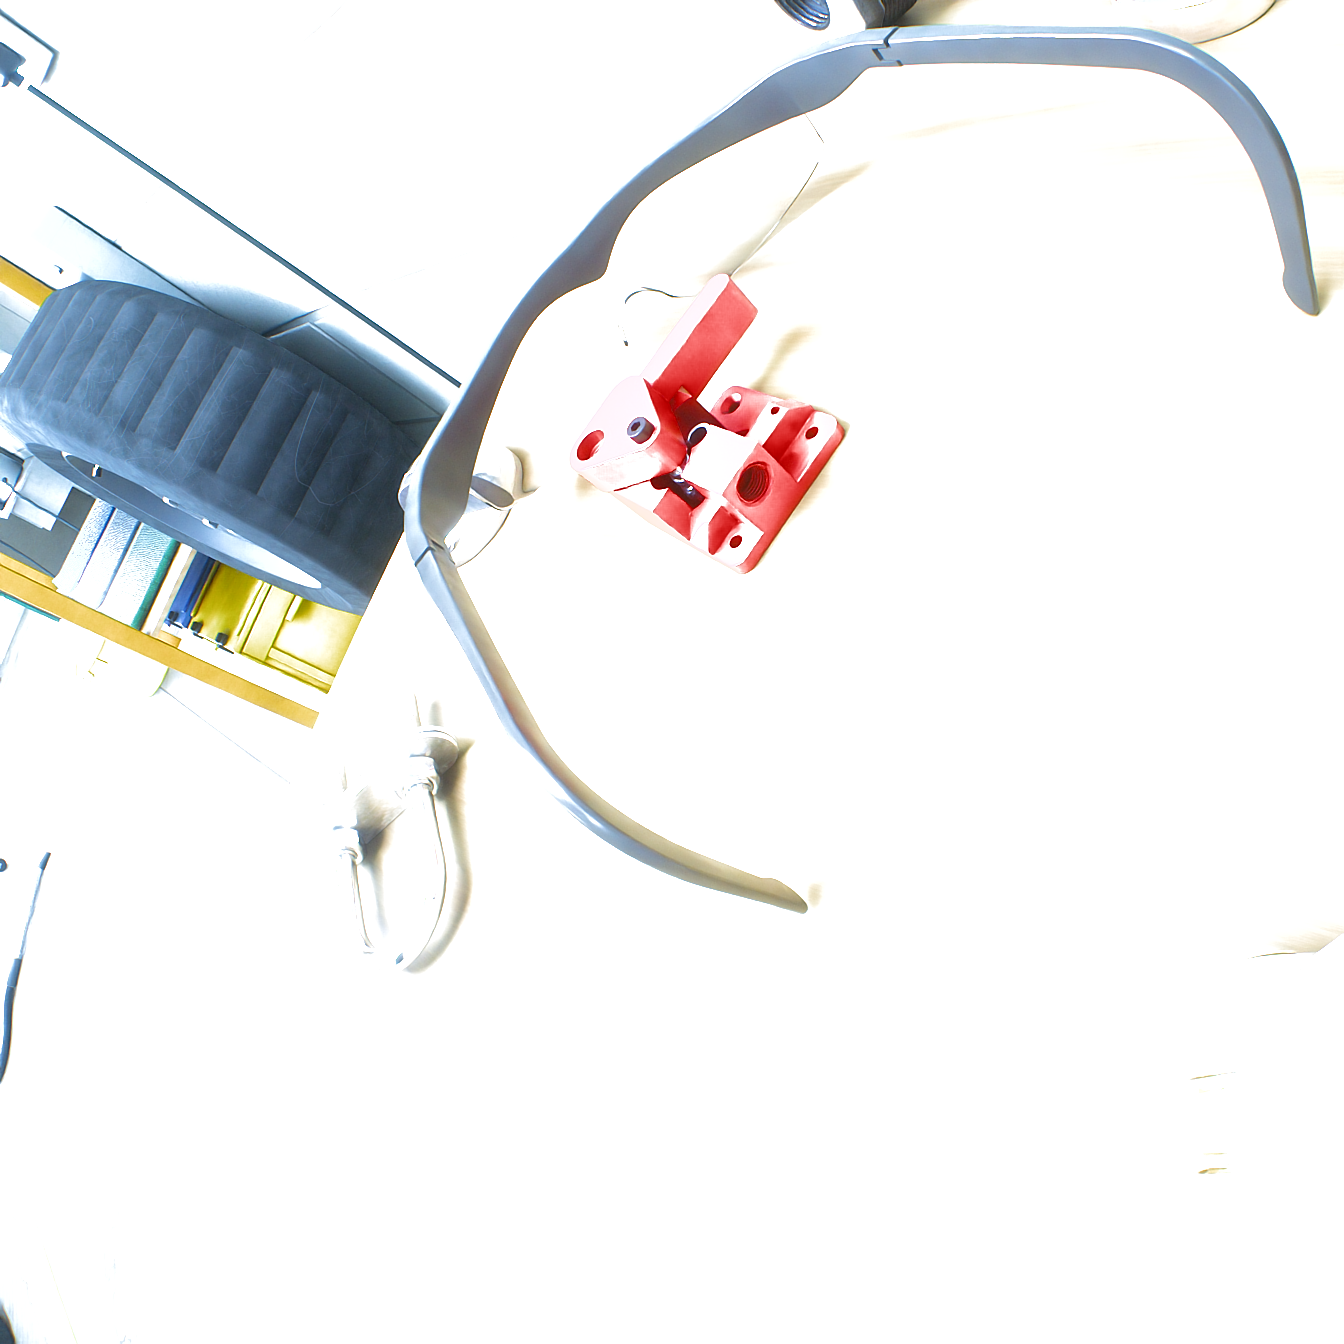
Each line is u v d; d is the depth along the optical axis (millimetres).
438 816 245
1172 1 181
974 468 182
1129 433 163
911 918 155
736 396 231
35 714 4030
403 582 306
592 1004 189
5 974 3003
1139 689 145
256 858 1939
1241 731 132
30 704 4203
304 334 1020
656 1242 158
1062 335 181
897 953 154
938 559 180
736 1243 149
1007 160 211
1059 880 142
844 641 186
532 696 240
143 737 2735
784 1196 147
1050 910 141
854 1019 154
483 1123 194
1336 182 151
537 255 689
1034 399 179
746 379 237
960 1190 131
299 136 615
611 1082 179
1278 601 135
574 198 596
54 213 864
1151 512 155
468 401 237
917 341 205
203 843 2149
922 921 153
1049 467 171
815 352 225
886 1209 136
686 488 213
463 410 237
